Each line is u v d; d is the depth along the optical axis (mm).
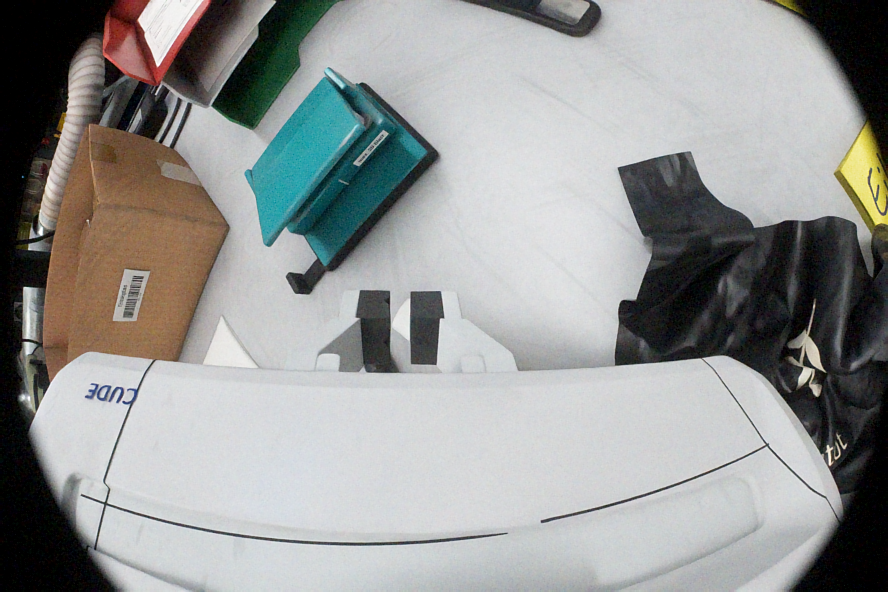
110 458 52
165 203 291
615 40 223
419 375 86
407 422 74
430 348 124
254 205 341
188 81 305
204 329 367
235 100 367
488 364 101
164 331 352
